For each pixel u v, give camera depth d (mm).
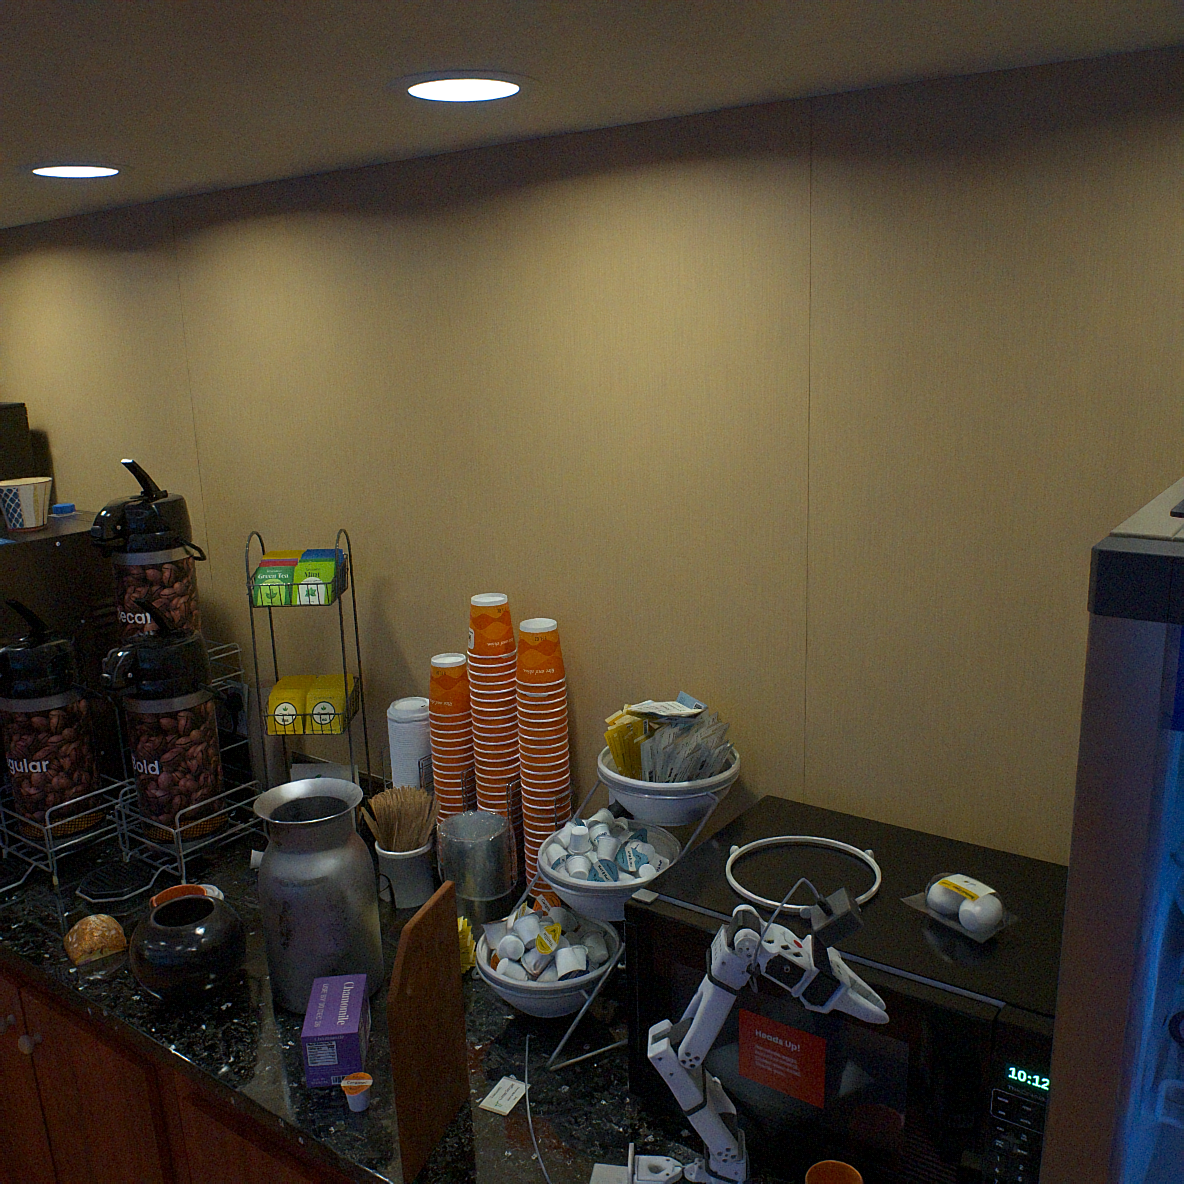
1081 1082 777
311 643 2200
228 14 929
